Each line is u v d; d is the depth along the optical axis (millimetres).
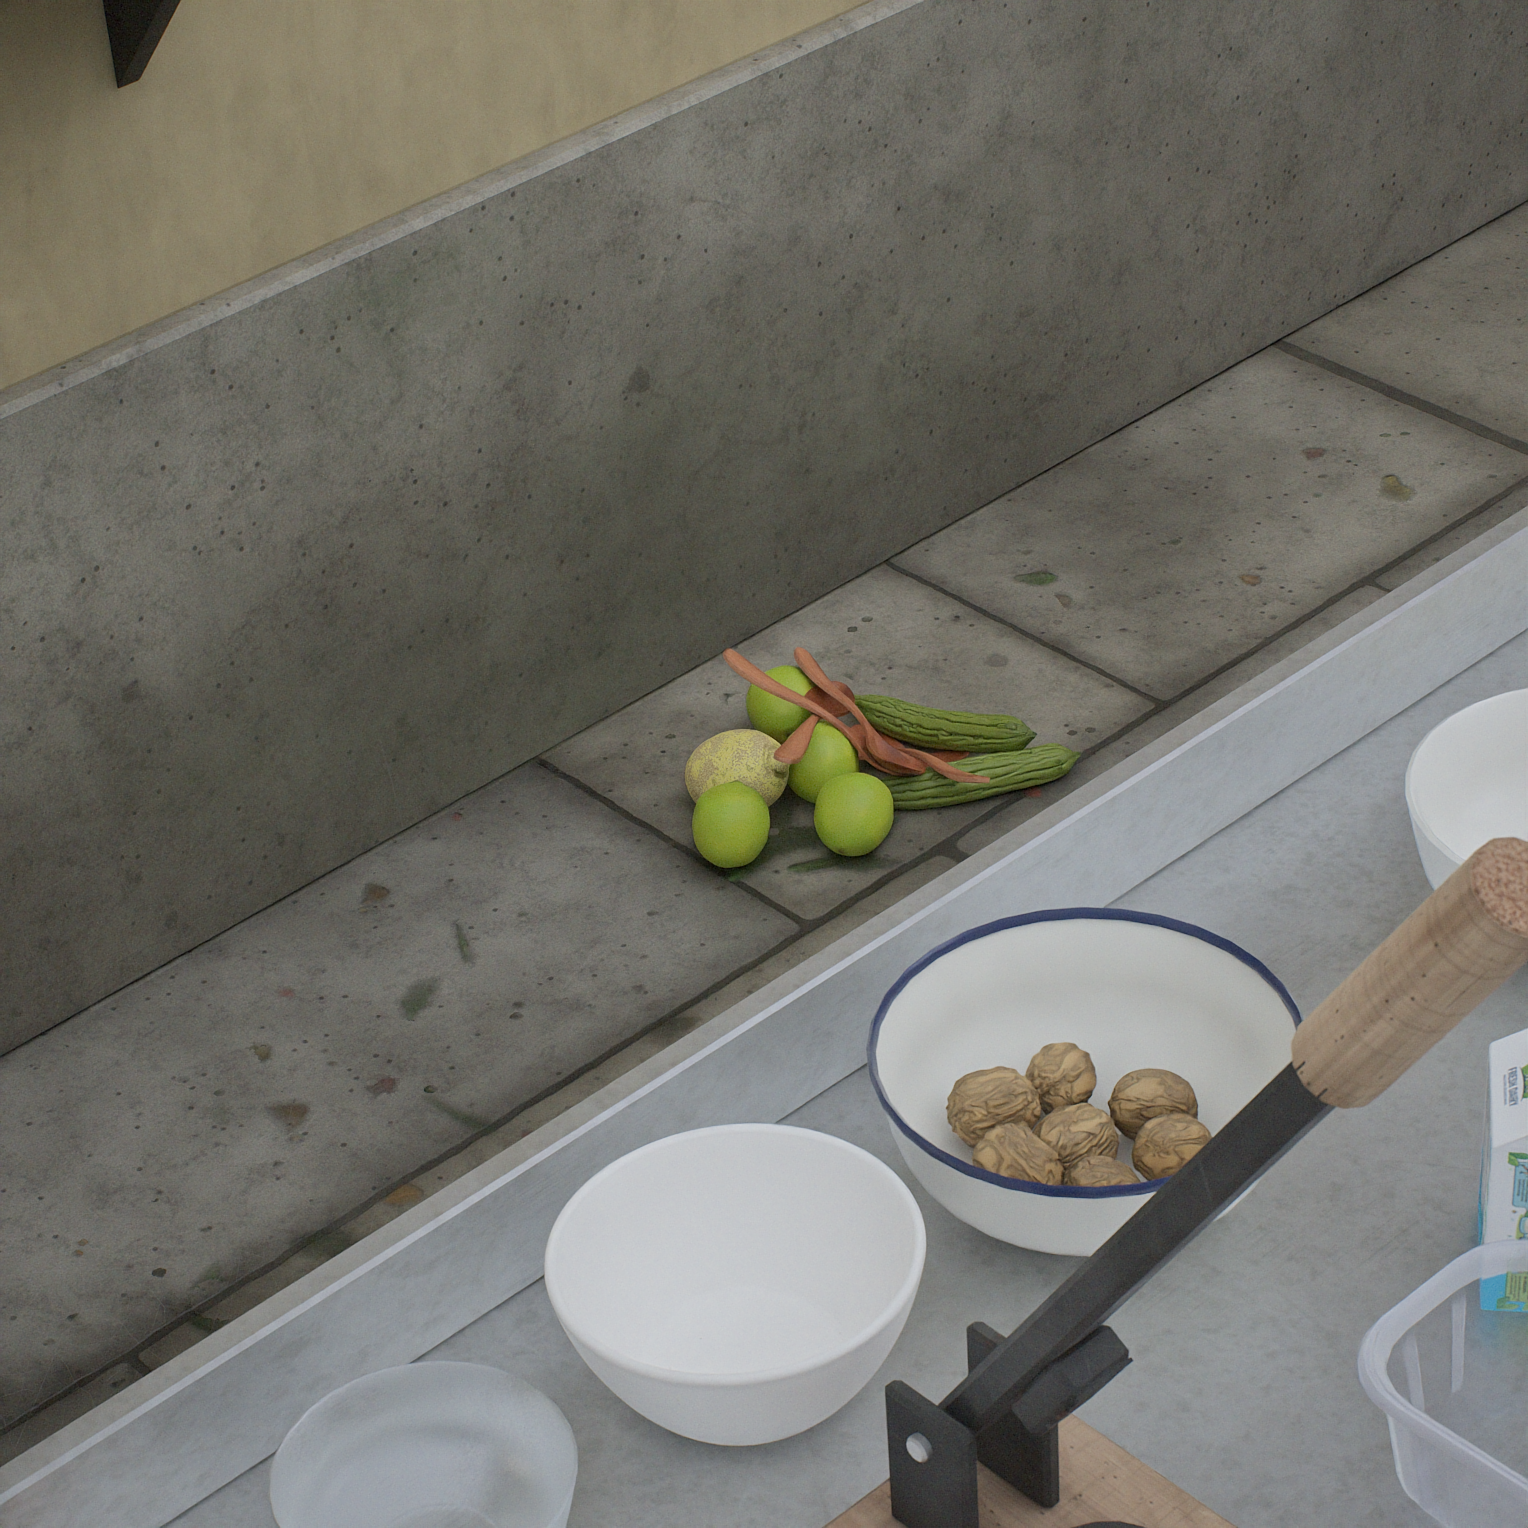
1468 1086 1514
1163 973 1509
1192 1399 1381
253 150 2821
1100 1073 1515
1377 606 1696
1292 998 1454
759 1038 1489
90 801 2931
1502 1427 1360
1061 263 3497
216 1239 2789
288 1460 1328
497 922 3085
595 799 3219
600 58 3028
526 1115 2883
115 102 2715
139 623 2892
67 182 2714
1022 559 3490
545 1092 2904
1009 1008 1520
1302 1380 1385
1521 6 3849
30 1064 2971
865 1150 1505
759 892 3097
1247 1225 1455
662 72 3083
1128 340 3617
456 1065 2938
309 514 2968
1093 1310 1175
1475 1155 1480
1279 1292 1424
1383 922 1604
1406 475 3571
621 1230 1410
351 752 3109
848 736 3167
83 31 2671
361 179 2905
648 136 3059
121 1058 2970
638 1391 1328
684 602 3322
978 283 3426
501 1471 1355
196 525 2891
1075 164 3453
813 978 1501
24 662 2828
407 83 2898
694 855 3144
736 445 3286
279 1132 2885
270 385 2886
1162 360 3667
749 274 3209
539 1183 1429
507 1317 1438
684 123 3081
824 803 3105
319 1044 2969
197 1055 2967
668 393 3199
